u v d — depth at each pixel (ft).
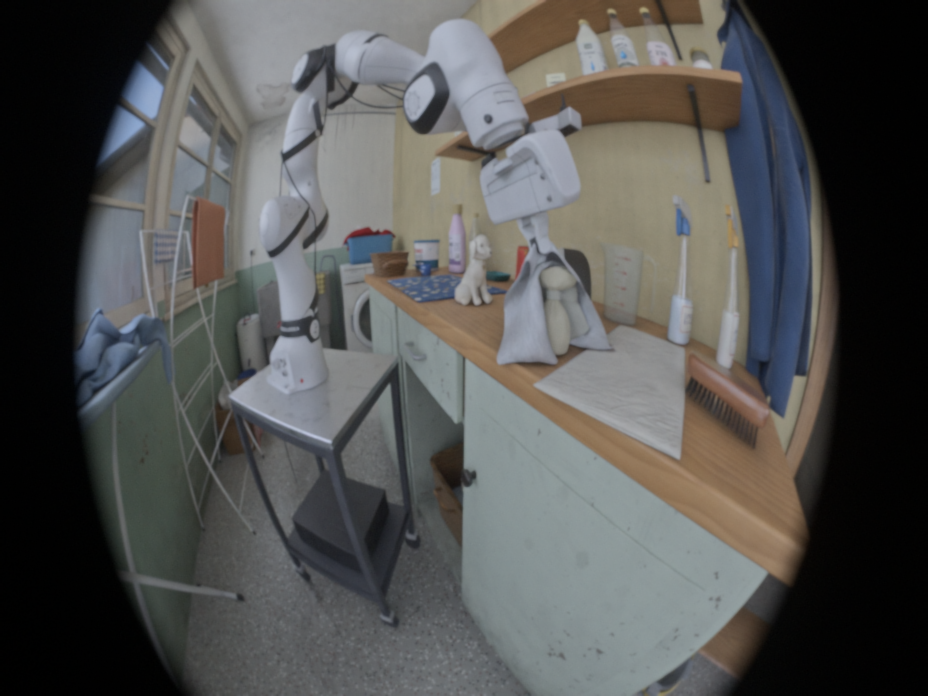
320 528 2.075
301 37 2.662
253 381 1.844
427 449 3.462
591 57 1.341
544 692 0.903
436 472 3.064
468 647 1.851
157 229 0.963
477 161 4.065
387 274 3.903
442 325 1.678
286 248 1.525
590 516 0.789
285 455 4.351
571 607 0.832
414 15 3.375
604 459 0.695
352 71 1.108
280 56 2.826
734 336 0.746
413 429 3.282
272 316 5.915
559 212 2.765
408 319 2.518
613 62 1.446
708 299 1.220
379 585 1.825
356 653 1.555
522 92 2.818
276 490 3.460
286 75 3.738
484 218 4.133
